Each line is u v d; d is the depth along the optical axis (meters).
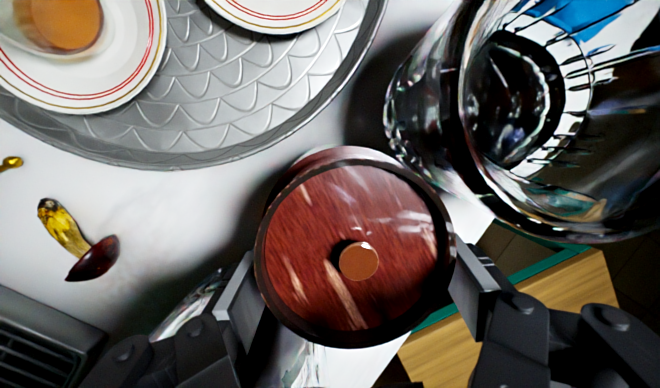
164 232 0.194
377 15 0.167
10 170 0.179
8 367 0.182
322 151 0.116
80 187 0.184
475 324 0.086
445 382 0.428
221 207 0.194
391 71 0.188
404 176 0.092
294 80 0.182
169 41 0.172
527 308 0.070
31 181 0.181
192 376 0.065
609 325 0.064
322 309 0.103
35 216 0.185
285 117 0.185
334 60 0.182
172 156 0.180
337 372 0.225
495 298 0.081
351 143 0.194
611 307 0.068
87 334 0.192
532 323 0.067
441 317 0.431
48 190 0.183
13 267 0.190
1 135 0.175
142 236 0.193
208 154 0.180
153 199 0.190
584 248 0.429
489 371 0.053
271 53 0.178
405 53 0.186
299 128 0.174
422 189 0.092
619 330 0.063
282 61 0.179
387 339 0.099
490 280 0.084
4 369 0.197
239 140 0.186
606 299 0.425
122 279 0.197
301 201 0.095
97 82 0.162
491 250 1.233
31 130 0.162
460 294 0.096
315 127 0.190
